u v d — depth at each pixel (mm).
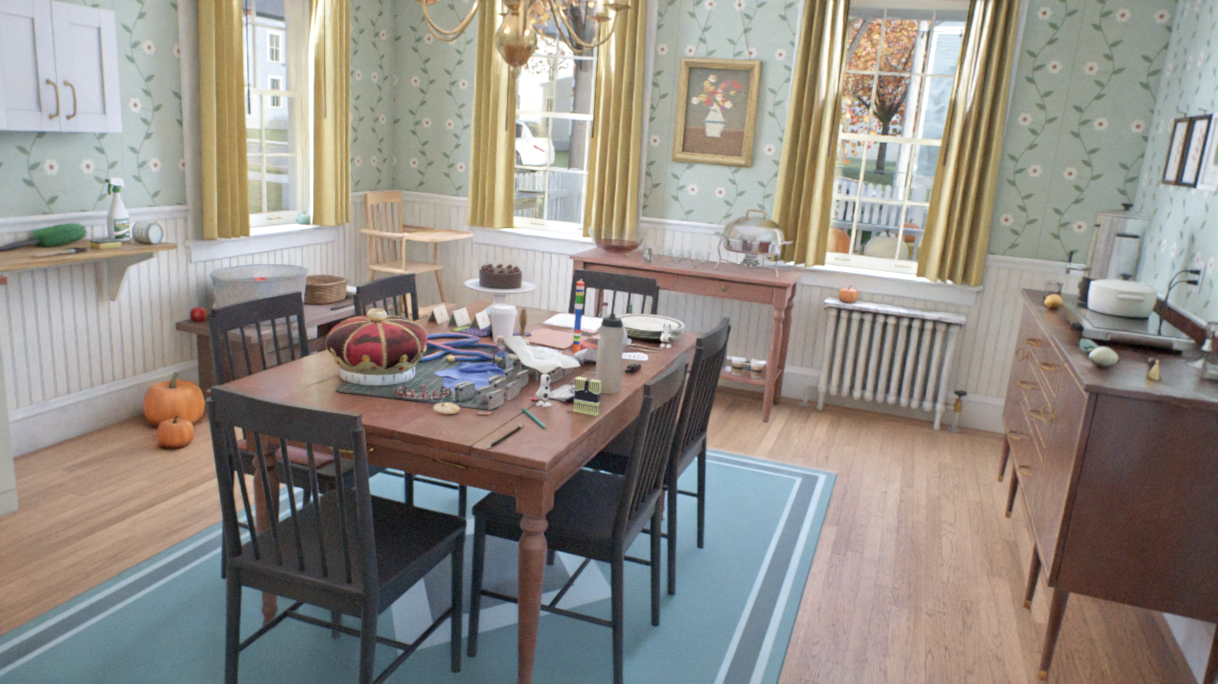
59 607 2555
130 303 4009
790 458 4211
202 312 4239
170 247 3771
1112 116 4366
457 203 5703
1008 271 4671
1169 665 2699
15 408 3557
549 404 2353
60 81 3322
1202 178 3356
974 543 3442
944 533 3512
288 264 4987
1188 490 2327
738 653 2581
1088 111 4397
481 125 5365
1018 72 4466
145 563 2829
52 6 3249
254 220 4851
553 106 5533
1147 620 2957
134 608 2578
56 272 3637
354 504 2334
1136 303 3061
